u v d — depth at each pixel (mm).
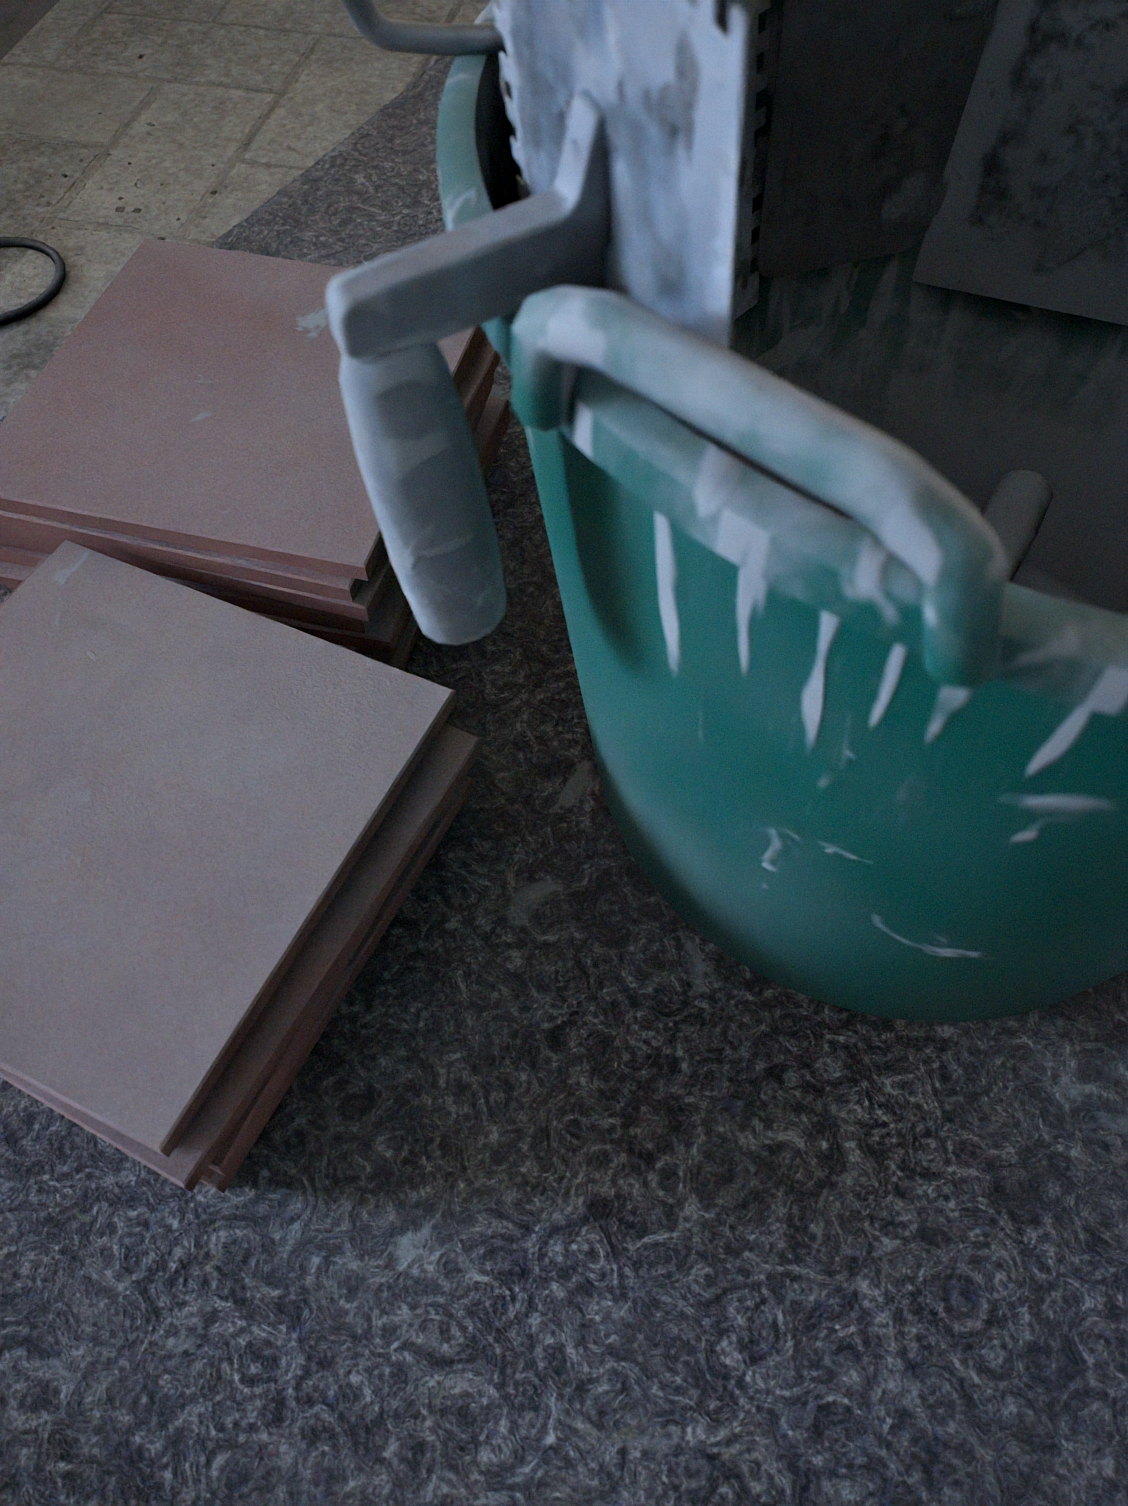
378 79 1060
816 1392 460
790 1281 483
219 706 523
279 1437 453
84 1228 497
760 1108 524
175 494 583
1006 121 524
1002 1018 548
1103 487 640
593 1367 466
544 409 267
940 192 554
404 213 933
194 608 556
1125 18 479
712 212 219
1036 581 698
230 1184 507
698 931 569
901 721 290
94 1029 437
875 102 506
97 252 909
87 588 564
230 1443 452
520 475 760
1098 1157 511
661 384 221
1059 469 651
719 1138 517
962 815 320
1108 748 265
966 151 540
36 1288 483
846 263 588
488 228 265
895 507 200
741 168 514
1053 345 607
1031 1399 459
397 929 576
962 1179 506
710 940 565
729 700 339
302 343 652
